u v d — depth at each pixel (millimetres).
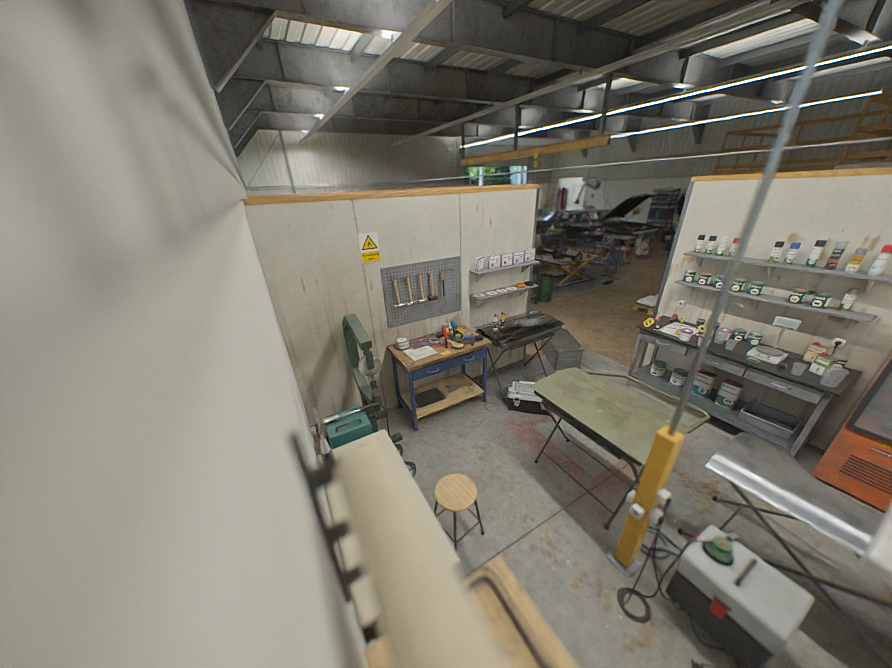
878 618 1996
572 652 1899
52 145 153
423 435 3595
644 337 3892
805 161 8231
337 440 2540
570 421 2575
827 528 1744
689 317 3923
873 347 2754
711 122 12337
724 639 1803
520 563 2348
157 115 430
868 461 2578
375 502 668
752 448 2192
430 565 556
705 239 3582
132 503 99
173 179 442
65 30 236
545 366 4829
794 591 1704
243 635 186
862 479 2632
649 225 12135
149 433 121
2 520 61
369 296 3367
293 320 3070
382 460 779
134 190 278
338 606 804
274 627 246
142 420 119
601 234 10998
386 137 13997
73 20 256
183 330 194
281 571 319
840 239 2759
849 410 2969
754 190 3141
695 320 3874
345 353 3474
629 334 5697
